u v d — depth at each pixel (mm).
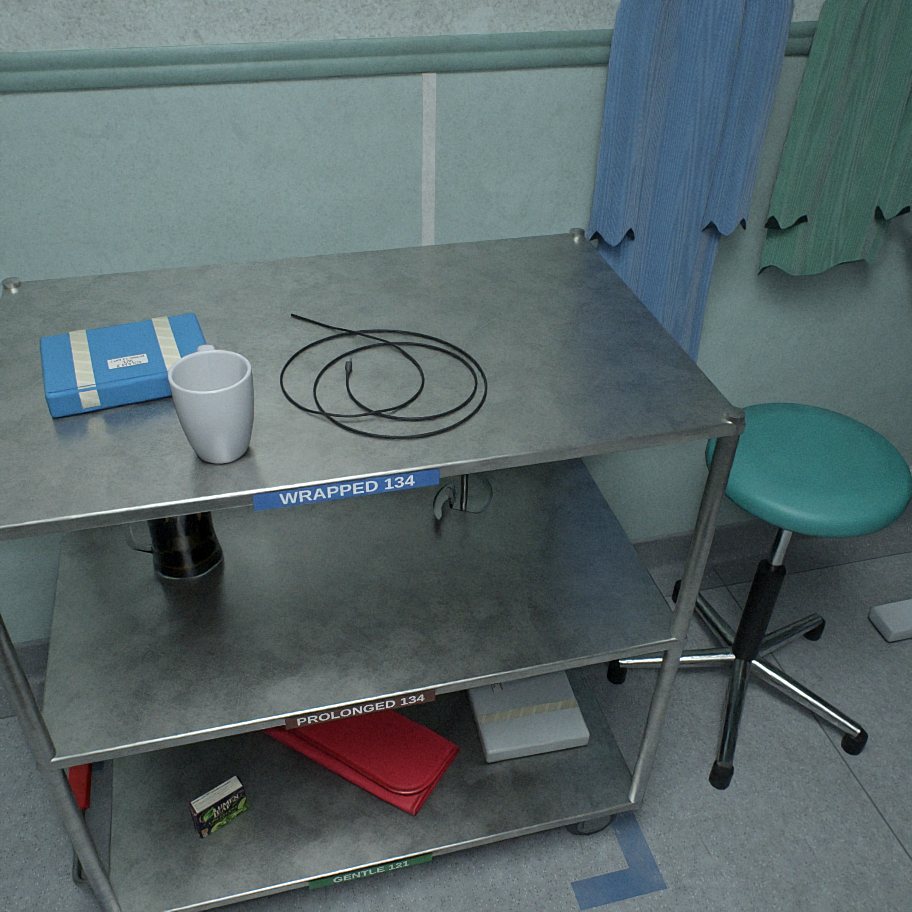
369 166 1432
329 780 1573
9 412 1049
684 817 1689
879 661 1993
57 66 1233
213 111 1325
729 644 1900
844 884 1595
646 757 1472
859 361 1958
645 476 2005
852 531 1446
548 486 1561
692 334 1718
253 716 1178
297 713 1184
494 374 1137
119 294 1279
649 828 1670
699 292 1664
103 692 1202
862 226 1643
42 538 1700
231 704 1192
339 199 1452
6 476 958
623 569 1406
